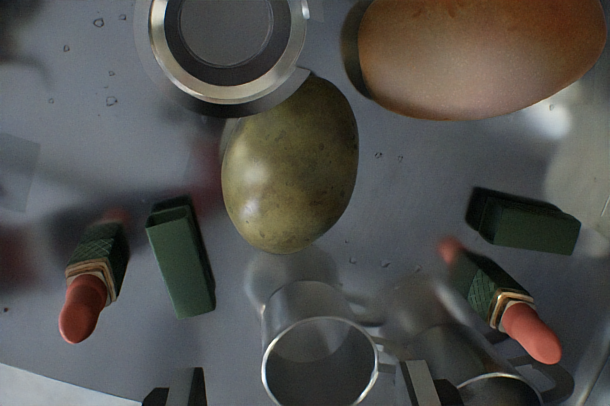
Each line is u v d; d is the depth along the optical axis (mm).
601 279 456
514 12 337
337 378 407
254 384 434
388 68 349
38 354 405
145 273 401
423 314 440
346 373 405
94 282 340
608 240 448
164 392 158
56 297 396
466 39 337
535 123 415
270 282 416
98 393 1354
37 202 378
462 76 344
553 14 343
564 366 473
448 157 412
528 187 426
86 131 372
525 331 369
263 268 413
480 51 339
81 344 408
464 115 362
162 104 375
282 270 415
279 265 414
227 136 386
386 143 403
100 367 414
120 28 359
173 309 411
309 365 427
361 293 428
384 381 450
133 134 377
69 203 382
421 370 160
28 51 354
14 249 384
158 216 390
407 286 432
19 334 399
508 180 422
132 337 412
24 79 358
